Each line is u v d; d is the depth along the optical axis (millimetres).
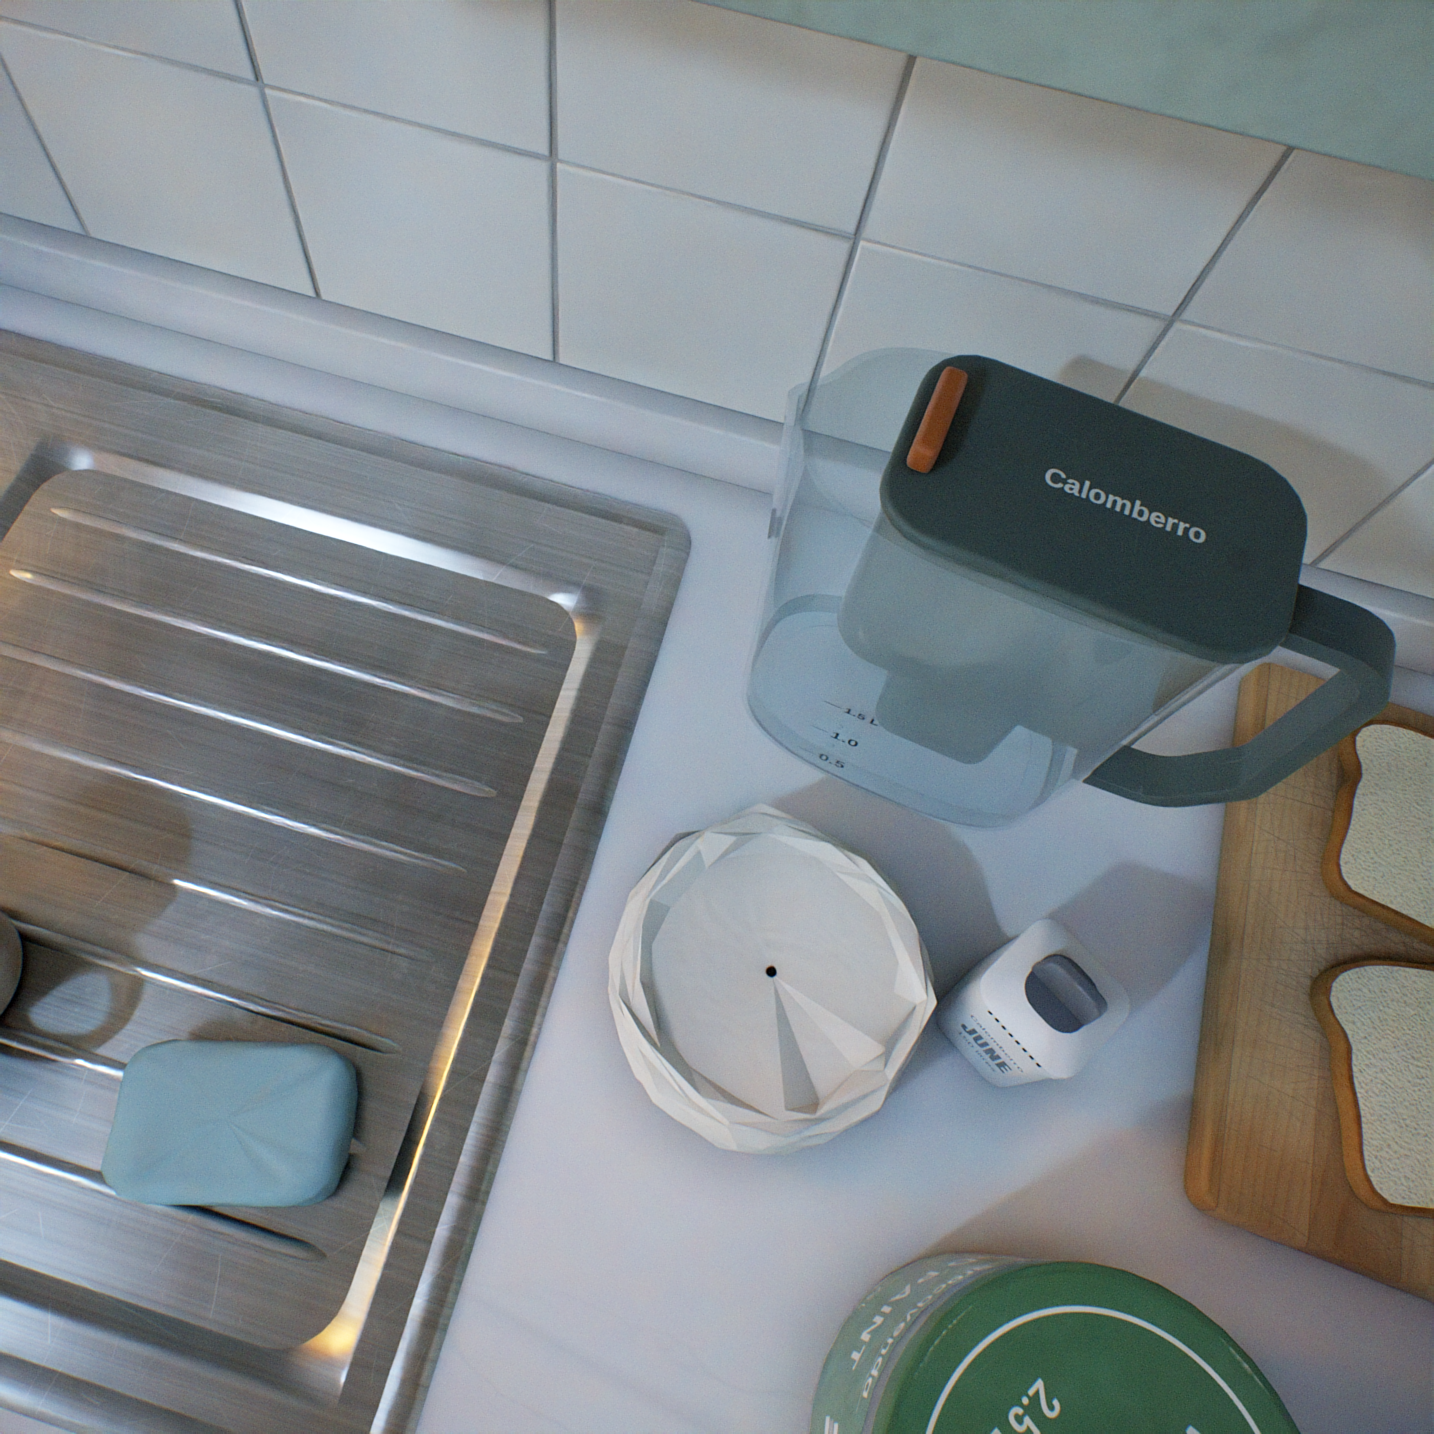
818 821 617
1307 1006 569
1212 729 660
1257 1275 528
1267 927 586
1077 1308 408
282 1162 495
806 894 546
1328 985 561
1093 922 601
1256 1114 543
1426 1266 517
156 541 672
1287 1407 504
